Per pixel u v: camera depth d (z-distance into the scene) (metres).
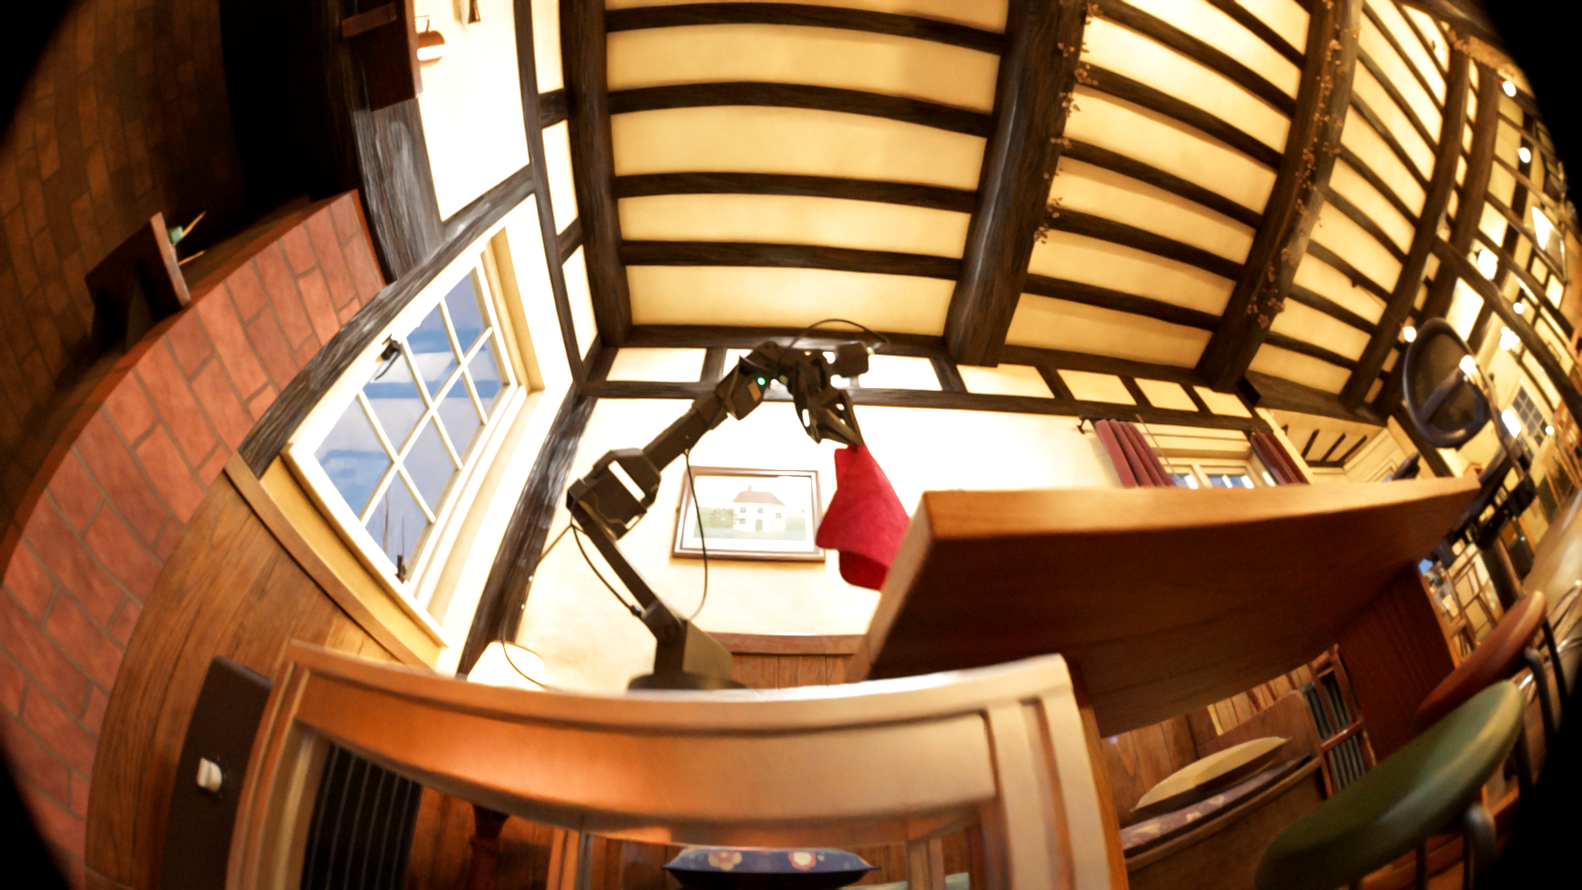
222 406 0.480
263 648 0.542
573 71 1.621
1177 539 0.268
